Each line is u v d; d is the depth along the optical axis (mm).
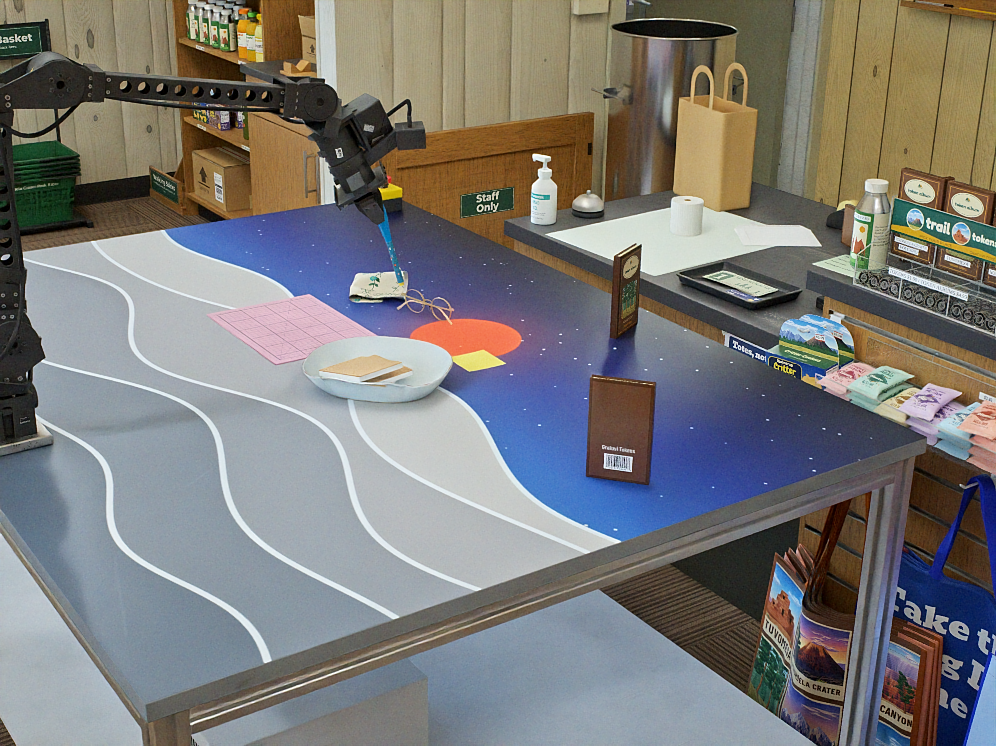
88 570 1831
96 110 6440
